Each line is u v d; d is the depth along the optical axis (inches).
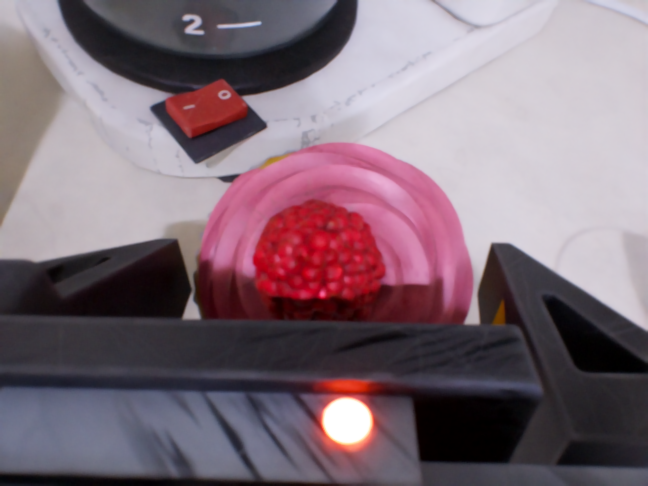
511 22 9.58
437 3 9.41
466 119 9.81
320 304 2.37
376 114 8.48
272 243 2.40
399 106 8.88
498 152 9.47
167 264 3.77
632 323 3.11
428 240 3.21
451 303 3.51
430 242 3.21
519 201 8.92
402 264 2.84
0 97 8.65
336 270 2.29
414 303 2.86
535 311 3.22
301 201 3.14
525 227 8.64
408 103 9.06
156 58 7.43
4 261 2.18
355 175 3.26
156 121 7.12
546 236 8.60
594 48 11.52
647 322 7.98
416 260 2.84
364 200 2.99
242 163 7.83
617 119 10.37
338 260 2.31
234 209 3.71
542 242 8.52
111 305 2.87
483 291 4.07
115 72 7.44
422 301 2.85
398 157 9.09
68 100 8.80
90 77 7.39
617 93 10.80
